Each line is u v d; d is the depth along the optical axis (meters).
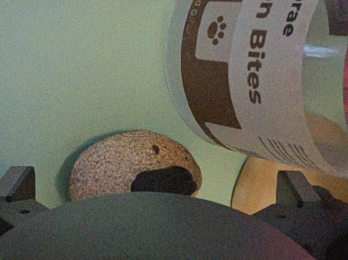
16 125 0.253
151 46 0.281
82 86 0.266
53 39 0.256
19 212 0.173
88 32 0.264
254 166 0.318
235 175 0.319
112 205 0.110
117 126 0.278
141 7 0.275
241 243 0.101
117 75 0.274
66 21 0.258
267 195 0.315
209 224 0.105
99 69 0.269
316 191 0.227
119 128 0.279
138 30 0.276
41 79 0.256
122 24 0.272
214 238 0.099
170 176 0.260
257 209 0.316
